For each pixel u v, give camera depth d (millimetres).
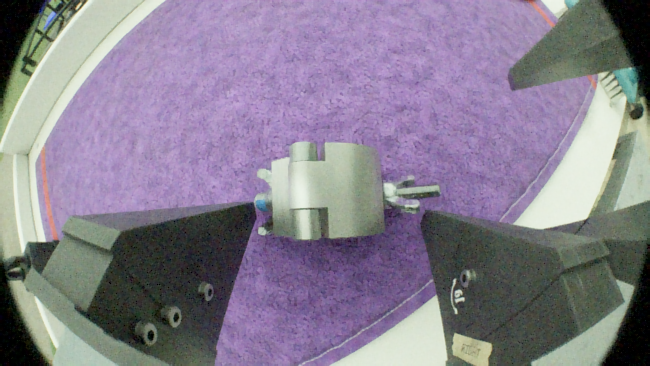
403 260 130
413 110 142
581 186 131
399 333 128
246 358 126
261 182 140
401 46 148
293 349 126
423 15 152
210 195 141
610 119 136
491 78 142
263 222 137
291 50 152
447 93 142
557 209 131
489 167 134
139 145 149
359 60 148
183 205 141
